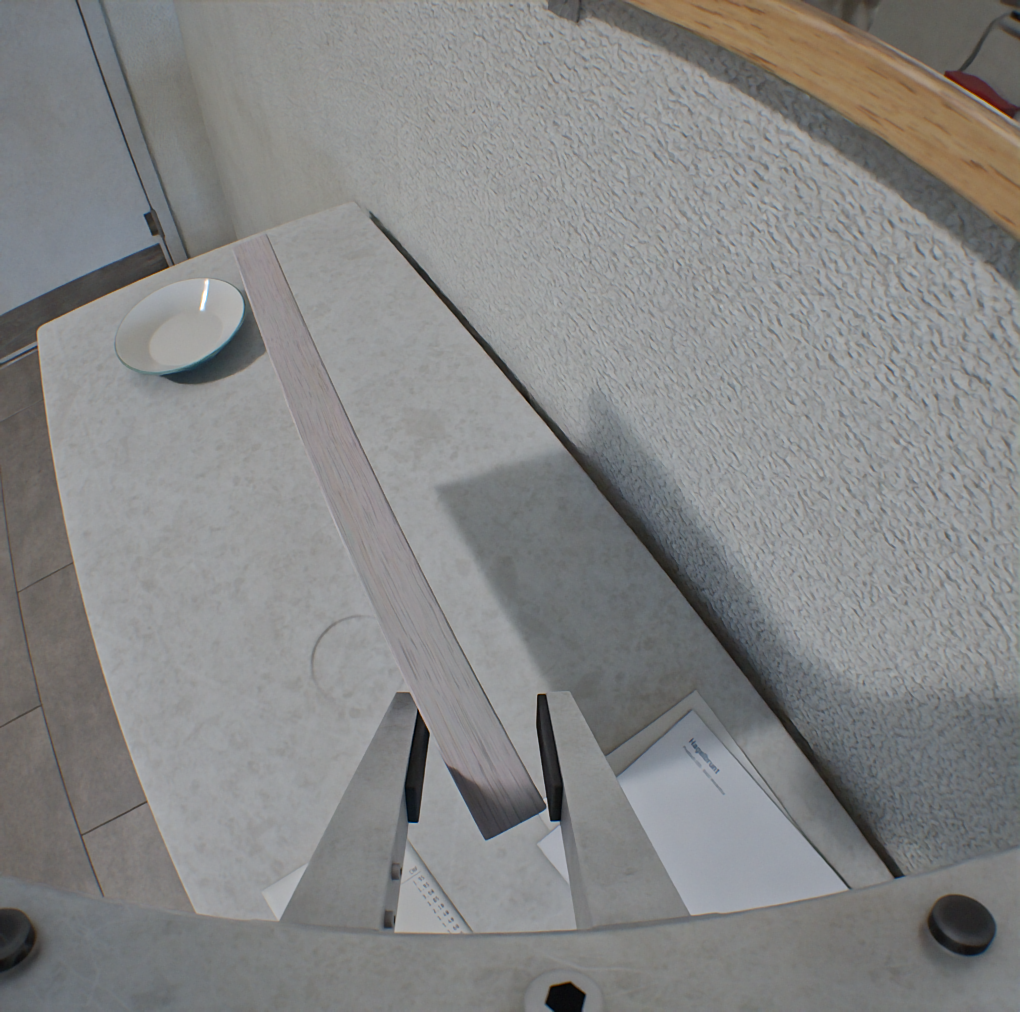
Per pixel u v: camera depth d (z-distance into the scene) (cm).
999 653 18.5
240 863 25.7
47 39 93.2
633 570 35.8
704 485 31.2
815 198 17.7
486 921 25.5
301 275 47.3
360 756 29.2
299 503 36.3
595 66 22.6
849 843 28.0
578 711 12.1
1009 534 16.6
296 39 50.5
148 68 112.8
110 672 29.7
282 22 51.6
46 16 89.3
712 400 27.6
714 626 36.5
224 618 32.2
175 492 36.0
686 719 31.0
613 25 20.5
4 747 96.6
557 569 35.5
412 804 9.8
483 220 37.9
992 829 21.2
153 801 26.6
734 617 34.1
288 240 49.8
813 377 21.6
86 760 98.4
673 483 33.7
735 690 32.4
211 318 43.1
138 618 31.6
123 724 28.4
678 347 27.9
